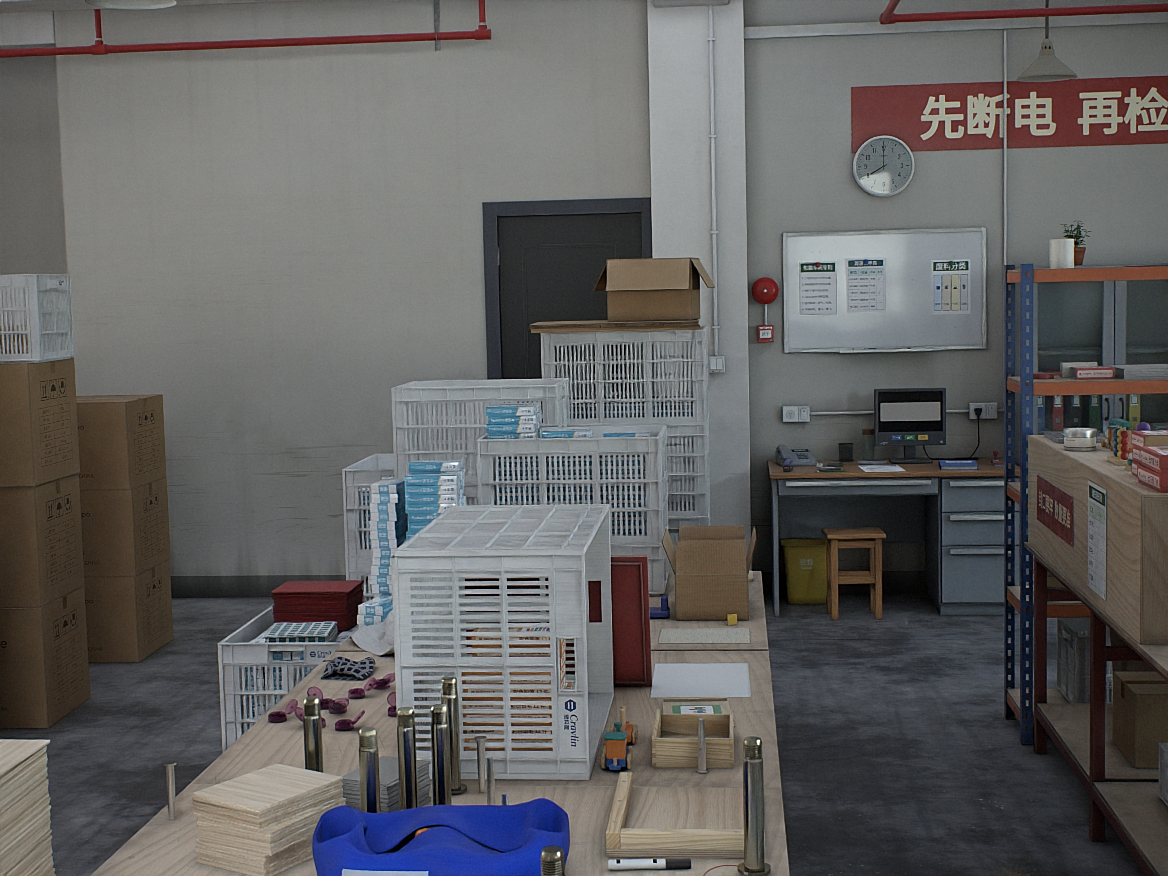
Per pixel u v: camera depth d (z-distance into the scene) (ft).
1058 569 17.697
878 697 22.565
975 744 20.192
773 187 29.439
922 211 29.230
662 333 22.014
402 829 9.111
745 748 9.093
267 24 30.027
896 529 29.700
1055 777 18.793
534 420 17.420
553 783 10.933
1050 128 28.875
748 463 28.640
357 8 29.843
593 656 13.138
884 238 29.300
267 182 30.306
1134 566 14.296
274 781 9.763
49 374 22.288
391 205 30.127
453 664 11.004
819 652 25.369
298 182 30.251
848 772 19.175
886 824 17.320
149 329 30.785
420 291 30.227
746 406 28.549
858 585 29.968
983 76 28.909
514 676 10.996
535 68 29.640
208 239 30.514
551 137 29.731
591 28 29.478
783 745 20.351
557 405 19.039
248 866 9.356
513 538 11.563
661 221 28.385
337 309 30.407
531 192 29.860
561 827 9.132
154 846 9.877
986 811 17.661
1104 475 15.412
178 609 30.088
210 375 30.757
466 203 29.992
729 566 15.994
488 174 29.903
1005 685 21.274
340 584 17.583
